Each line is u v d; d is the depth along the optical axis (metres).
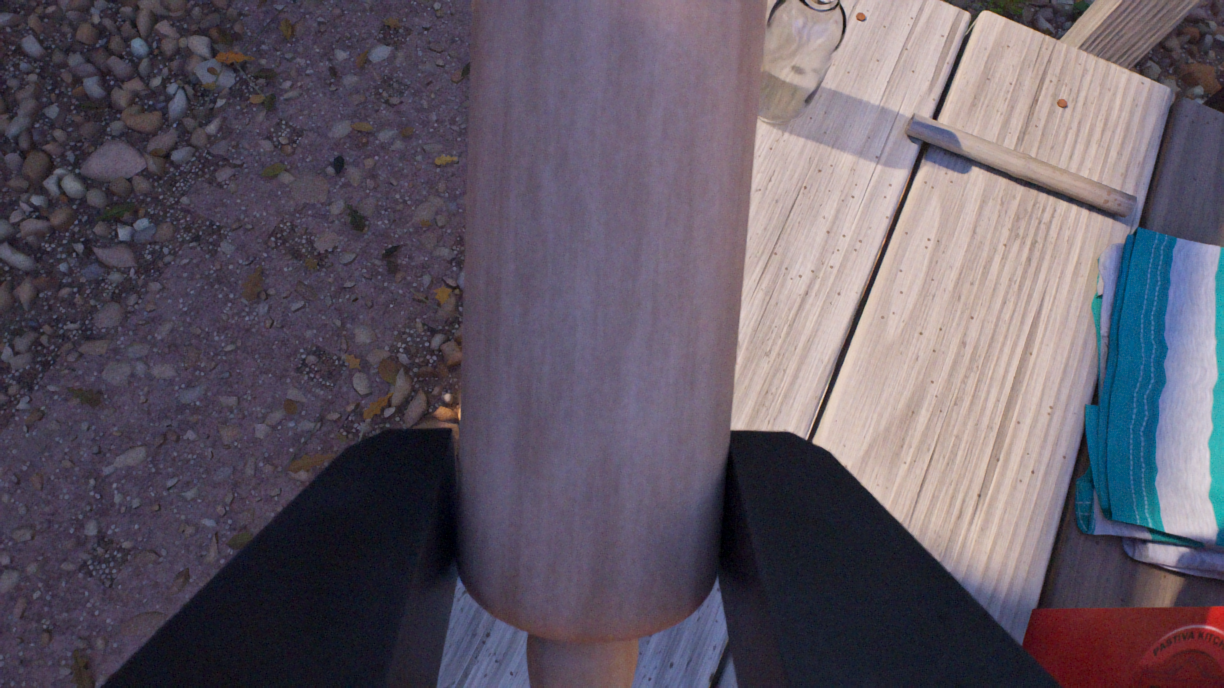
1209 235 0.457
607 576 0.108
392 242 1.232
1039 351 0.425
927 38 0.488
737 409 0.402
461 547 0.119
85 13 1.343
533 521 0.108
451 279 1.216
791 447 0.121
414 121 1.305
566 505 0.106
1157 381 0.406
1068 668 0.334
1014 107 0.476
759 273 0.427
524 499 0.108
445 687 0.350
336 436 1.130
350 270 1.212
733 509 0.118
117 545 1.060
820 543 0.104
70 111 1.281
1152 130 0.479
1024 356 0.424
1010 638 0.092
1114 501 0.381
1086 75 0.488
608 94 0.097
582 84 0.098
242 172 1.251
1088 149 0.471
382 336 1.183
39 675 1.004
